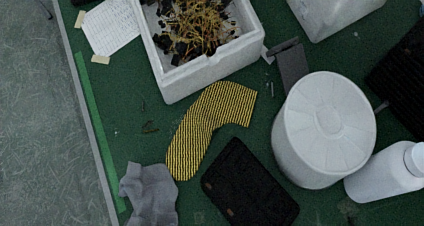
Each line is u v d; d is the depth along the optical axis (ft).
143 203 1.965
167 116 2.254
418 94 1.944
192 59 2.208
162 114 2.260
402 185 1.472
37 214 4.436
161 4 2.451
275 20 2.511
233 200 1.851
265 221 1.806
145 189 2.048
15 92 5.113
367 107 1.751
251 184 1.880
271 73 2.348
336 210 2.000
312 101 1.781
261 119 2.225
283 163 1.963
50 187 4.562
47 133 4.852
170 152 2.147
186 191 2.067
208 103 2.266
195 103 2.265
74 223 4.380
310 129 1.724
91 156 4.704
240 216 1.819
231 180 1.892
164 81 2.018
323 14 2.108
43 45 5.411
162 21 2.283
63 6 2.622
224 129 2.207
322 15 2.124
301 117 1.750
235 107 2.248
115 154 2.168
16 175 4.638
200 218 2.006
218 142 2.176
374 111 2.175
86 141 4.788
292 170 1.893
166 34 2.312
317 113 1.759
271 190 1.830
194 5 2.227
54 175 4.621
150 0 2.385
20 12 5.671
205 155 2.147
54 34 5.483
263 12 2.541
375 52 2.385
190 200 2.047
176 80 2.020
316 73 1.829
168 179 2.050
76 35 2.517
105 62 2.417
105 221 4.377
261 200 1.847
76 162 4.679
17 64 5.295
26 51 5.379
